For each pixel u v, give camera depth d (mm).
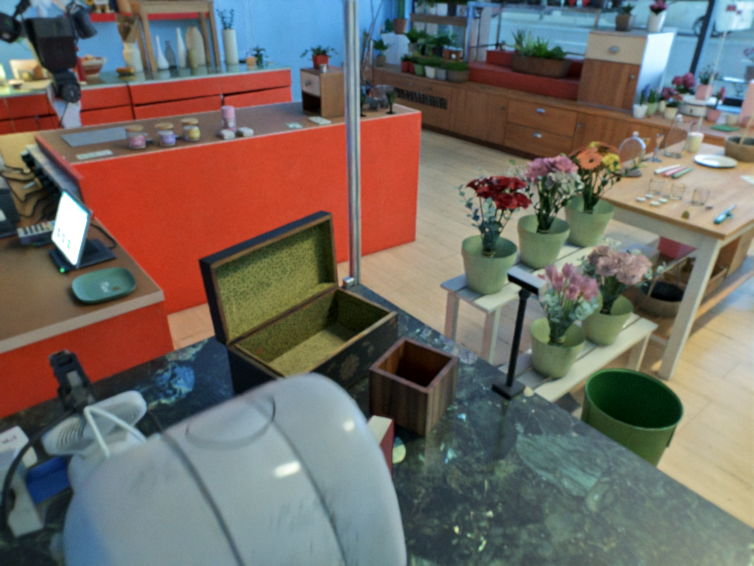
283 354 1411
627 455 1157
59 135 2864
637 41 4537
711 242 2211
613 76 4781
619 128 4720
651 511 1038
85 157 2532
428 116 6472
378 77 6950
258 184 3000
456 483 1090
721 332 2916
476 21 6275
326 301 1480
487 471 1117
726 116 4685
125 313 1446
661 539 986
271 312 1367
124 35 4374
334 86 3188
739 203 2420
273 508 170
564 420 1246
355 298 1458
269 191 3057
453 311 2168
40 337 1330
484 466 1128
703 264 2263
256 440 183
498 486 1084
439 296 3216
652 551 966
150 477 169
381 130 3317
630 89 4702
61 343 1371
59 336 1360
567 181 2053
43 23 3482
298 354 1412
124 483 168
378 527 187
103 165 2515
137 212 2691
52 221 1780
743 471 2100
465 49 6339
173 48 6028
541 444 1182
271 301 1375
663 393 1906
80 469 519
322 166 3185
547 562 946
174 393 1315
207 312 3044
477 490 1075
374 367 1209
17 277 1542
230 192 2926
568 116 5059
